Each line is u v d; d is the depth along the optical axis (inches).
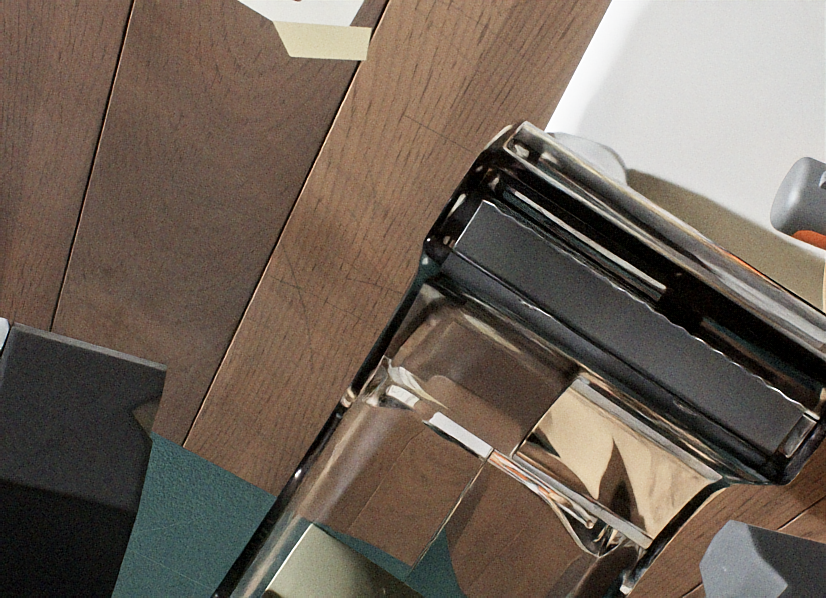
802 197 17.02
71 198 24.76
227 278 24.80
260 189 22.66
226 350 26.55
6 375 3.90
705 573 4.56
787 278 19.81
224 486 29.95
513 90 19.13
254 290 24.81
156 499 29.51
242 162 22.34
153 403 4.01
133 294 26.28
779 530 24.23
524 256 3.95
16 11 21.70
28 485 3.61
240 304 25.24
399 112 20.23
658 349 3.94
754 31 17.03
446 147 20.40
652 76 18.08
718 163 18.73
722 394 3.94
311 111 20.89
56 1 21.21
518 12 18.13
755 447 3.96
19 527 3.66
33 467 3.67
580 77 18.52
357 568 4.89
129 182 23.81
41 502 3.63
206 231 24.02
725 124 18.21
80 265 26.22
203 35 20.57
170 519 29.42
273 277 24.28
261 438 28.43
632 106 18.56
